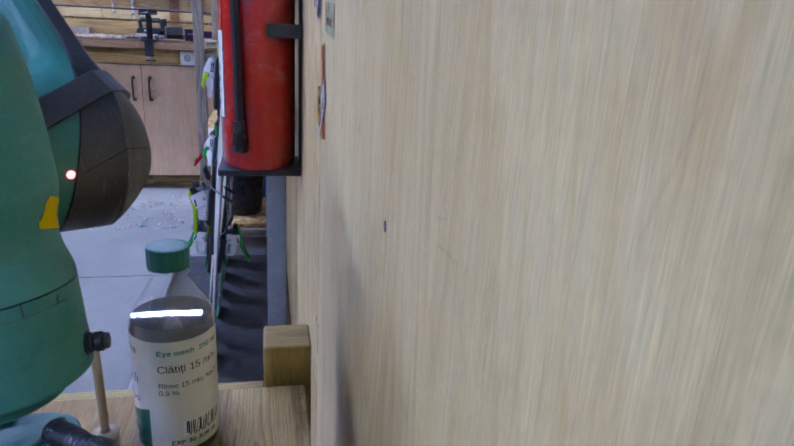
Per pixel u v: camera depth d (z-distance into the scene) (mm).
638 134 114
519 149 168
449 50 231
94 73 367
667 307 106
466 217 213
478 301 202
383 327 374
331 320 695
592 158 130
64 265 286
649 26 110
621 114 119
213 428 485
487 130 192
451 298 232
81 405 530
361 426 472
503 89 178
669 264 105
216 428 491
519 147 168
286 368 572
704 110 96
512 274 174
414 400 295
